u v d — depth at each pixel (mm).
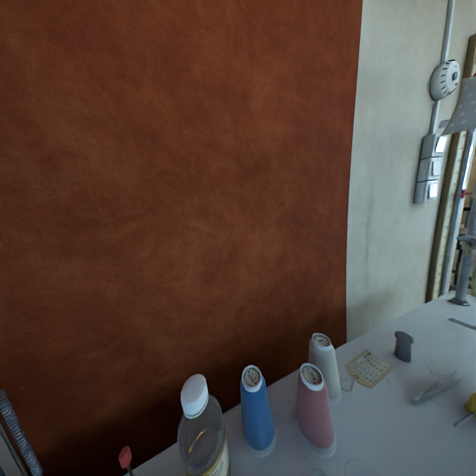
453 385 321
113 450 383
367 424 278
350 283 619
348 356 390
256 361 504
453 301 539
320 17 404
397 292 748
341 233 558
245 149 385
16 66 246
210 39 327
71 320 314
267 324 499
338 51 437
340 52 440
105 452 377
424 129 622
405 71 537
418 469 231
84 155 284
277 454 255
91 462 369
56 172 275
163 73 307
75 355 326
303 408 254
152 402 399
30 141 261
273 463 248
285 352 546
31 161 264
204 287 402
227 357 461
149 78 301
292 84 404
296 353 567
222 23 331
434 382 328
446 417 279
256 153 397
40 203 274
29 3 241
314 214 500
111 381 357
